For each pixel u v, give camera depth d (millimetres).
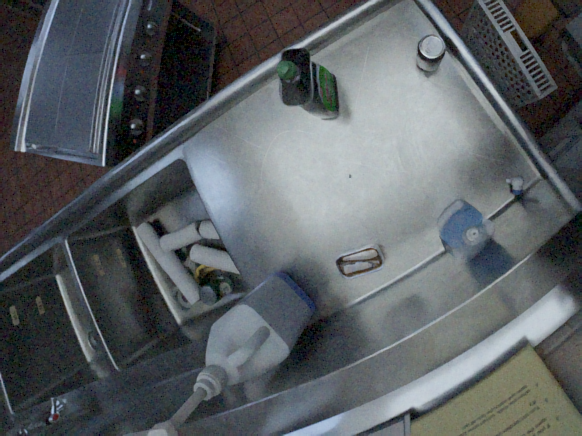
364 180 634
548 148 912
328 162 645
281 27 1710
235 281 766
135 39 882
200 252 743
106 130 673
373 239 589
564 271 361
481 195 625
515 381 240
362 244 584
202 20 1423
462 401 245
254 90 681
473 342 325
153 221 809
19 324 423
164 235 766
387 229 597
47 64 721
